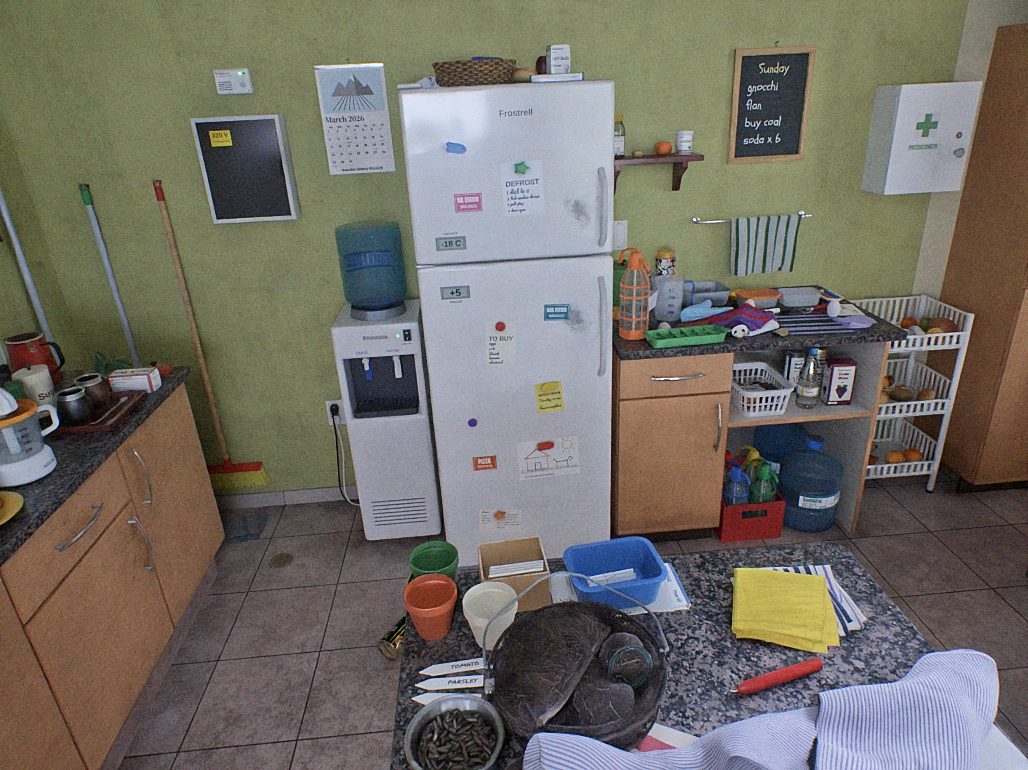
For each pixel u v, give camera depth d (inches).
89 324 103.11
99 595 66.44
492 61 76.88
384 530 105.18
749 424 94.37
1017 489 111.76
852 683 35.06
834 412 95.46
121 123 92.45
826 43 95.42
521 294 80.35
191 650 86.98
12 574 54.72
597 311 81.95
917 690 30.89
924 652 36.72
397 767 31.84
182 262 100.51
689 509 97.83
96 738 64.27
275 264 101.70
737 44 94.57
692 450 93.88
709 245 105.79
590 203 76.72
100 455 66.48
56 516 60.77
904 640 37.57
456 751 28.95
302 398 110.70
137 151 94.01
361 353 93.28
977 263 103.44
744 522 101.13
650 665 31.01
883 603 40.29
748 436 119.75
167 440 82.93
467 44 91.92
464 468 89.23
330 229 100.28
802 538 102.43
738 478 99.88
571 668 31.27
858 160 102.33
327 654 85.25
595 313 82.03
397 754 32.48
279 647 86.74
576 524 94.23
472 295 79.93
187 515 86.87
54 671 58.97
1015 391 101.56
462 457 88.55
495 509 92.15
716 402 91.15
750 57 94.96
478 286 79.55
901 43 96.20
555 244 78.28
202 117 92.77
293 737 74.24
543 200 76.14
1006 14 95.76
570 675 30.91
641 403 90.32
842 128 100.26
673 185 100.85
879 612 39.63
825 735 30.09
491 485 90.61
